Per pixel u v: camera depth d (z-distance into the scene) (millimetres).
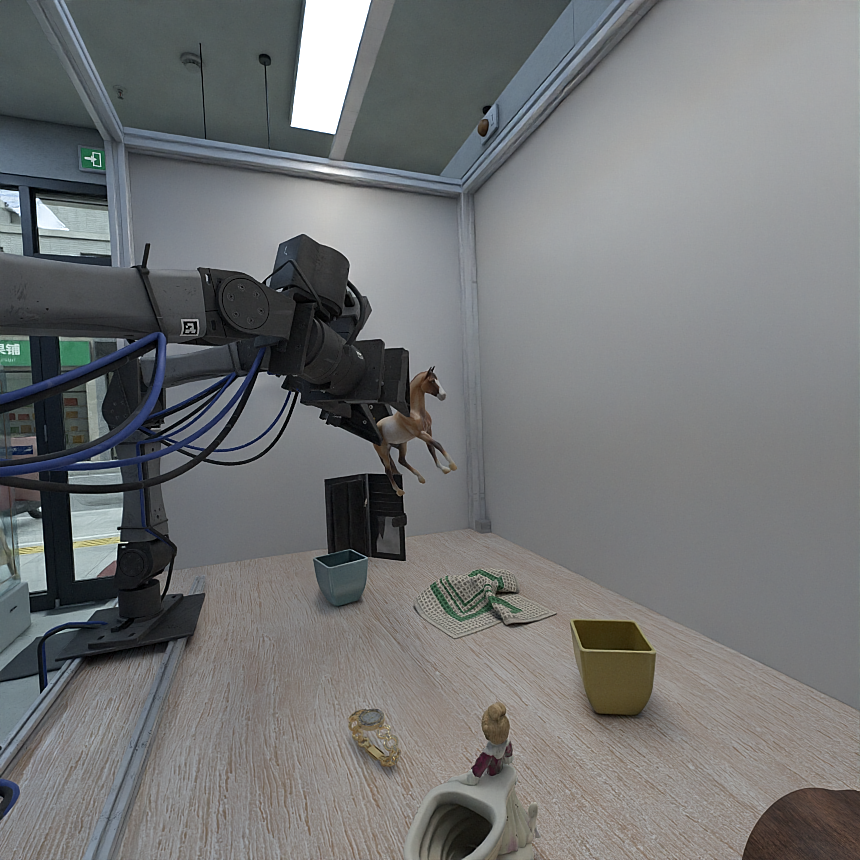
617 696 544
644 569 850
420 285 1400
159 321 333
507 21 2198
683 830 405
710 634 729
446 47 2340
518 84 1443
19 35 2166
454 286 1440
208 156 1154
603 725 542
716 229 686
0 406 260
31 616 2750
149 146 1105
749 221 640
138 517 782
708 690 600
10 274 273
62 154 2815
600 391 935
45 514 2823
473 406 1427
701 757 487
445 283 1429
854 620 549
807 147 570
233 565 1194
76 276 299
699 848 388
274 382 1254
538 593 935
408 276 1385
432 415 1421
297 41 2265
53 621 2666
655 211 787
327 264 463
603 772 473
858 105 521
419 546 1296
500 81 2599
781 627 628
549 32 1288
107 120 1002
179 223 1165
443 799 364
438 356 1425
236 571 1146
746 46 632
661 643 721
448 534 1410
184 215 1169
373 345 538
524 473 1221
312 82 2494
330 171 1258
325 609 899
